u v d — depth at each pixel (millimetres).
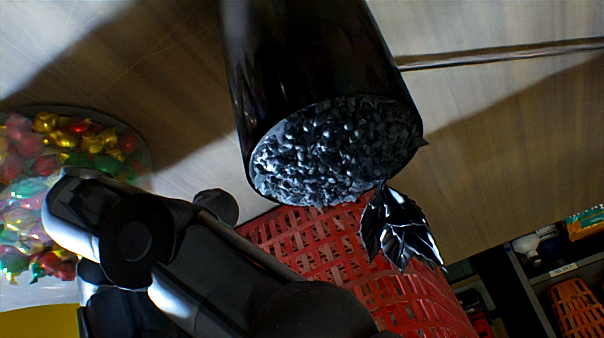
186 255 72
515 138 493
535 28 372
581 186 626
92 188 83
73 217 80
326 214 449
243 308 67
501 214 635
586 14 373
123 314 82
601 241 1601
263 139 171
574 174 593
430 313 386
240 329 65
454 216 605
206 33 304
